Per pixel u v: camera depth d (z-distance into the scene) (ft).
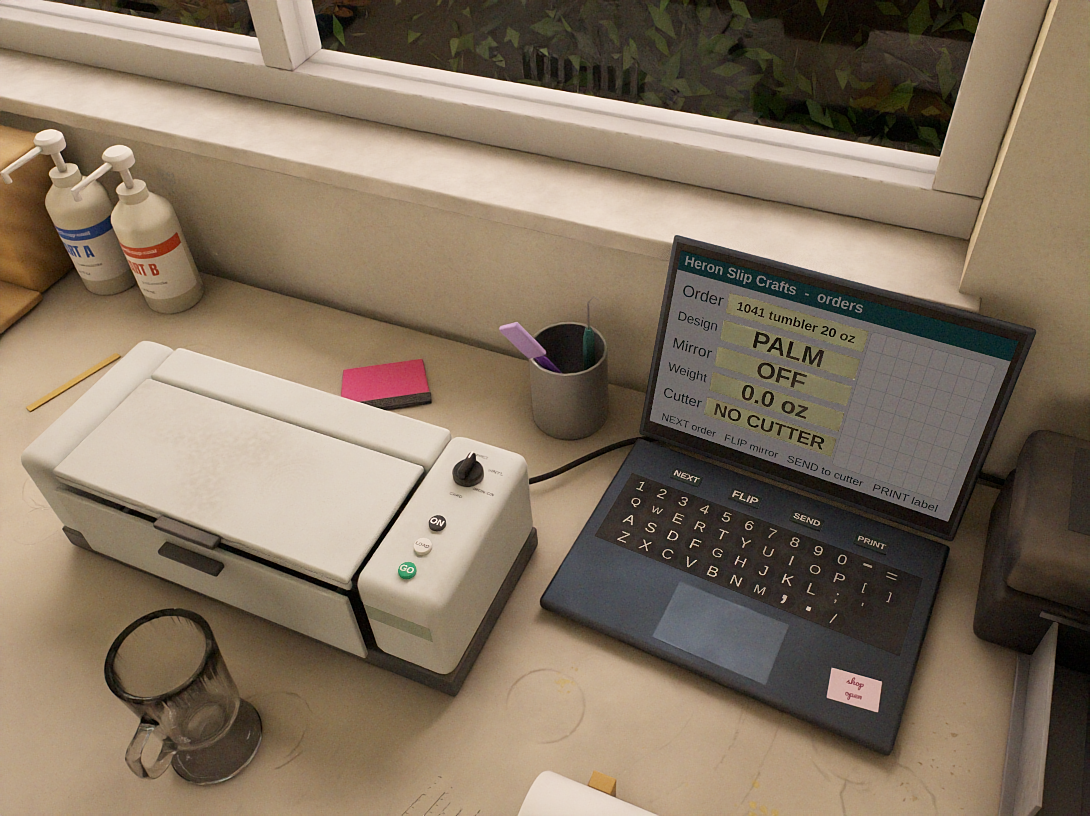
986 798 2.359
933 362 2.616
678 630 2.656
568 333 3.220
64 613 2.844
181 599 2.862
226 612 2.824
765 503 2.953
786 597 2.715
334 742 2.529
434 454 2.642
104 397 2.844
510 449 3.226
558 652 2.687
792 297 2.724
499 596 2.713
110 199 3.745
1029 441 2.622
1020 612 2.480
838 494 2.916
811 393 2.816
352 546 2.426
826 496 2.939
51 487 2.735
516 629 2.744
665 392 3.046
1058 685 2.524
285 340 3.662
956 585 2.785
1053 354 2.695
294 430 2.717
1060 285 2.544
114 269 3.831
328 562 2.395
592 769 2.450
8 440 3.352
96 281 3.844
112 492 2.587
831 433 2.841
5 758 2.536
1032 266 2.539
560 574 2.802
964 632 2.679
